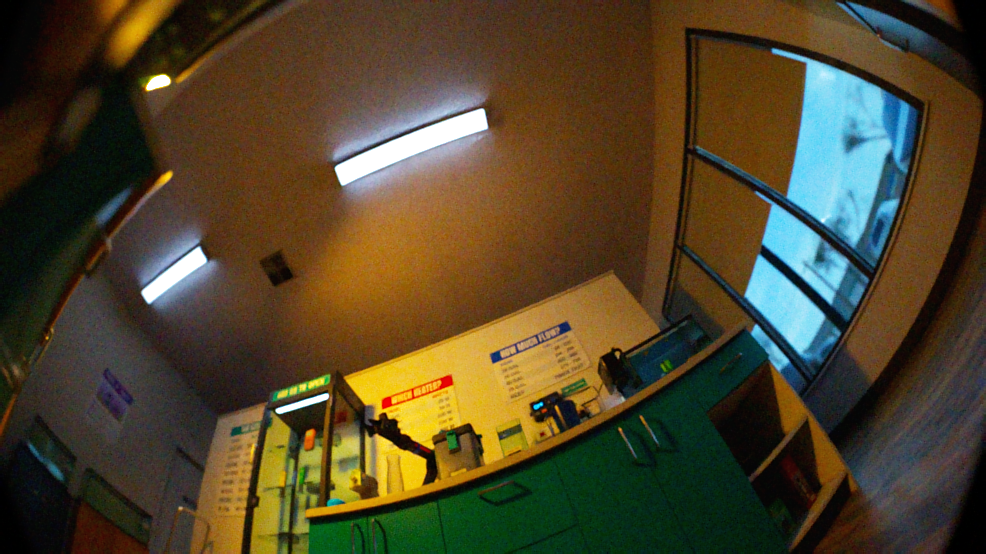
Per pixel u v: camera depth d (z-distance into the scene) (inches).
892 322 24.92
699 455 31.43
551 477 36.05
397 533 33.74
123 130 7.39
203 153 63.24
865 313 33.30
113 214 8.99
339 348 113.21
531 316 90.34
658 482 31.33
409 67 72.49
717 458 30.05
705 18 57.98
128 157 7.95
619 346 74.85
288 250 87.69
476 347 86.71
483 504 35.30
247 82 59.63
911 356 17.99
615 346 75.21
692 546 23.70
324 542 32.94
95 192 5.72
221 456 70.44
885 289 26.93
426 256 103.45
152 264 70.04
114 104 6.42
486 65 77.38
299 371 113.75
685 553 23.47
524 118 88.11
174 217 67.35
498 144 90.40
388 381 84.29
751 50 49.63
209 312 87.80
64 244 3.84
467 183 94.29
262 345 102.21
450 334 124.49
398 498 36.79
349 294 102.46
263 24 52.21
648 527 27.56
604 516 30.39
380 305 108.33
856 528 9.47
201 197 68.86
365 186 85.76
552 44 77.99
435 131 81.17
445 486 37.24
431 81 76.02
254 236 81.53
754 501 23.69
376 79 71.64
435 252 103.61
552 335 83.07
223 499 58.35
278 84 63.40
